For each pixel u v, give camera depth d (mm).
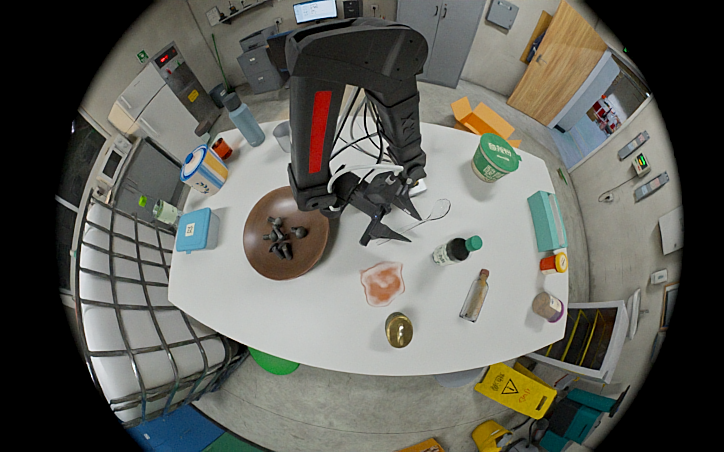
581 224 1221
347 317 389
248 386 860
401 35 84
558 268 322
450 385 548
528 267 410
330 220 455
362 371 349
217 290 398
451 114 1575
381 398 882
